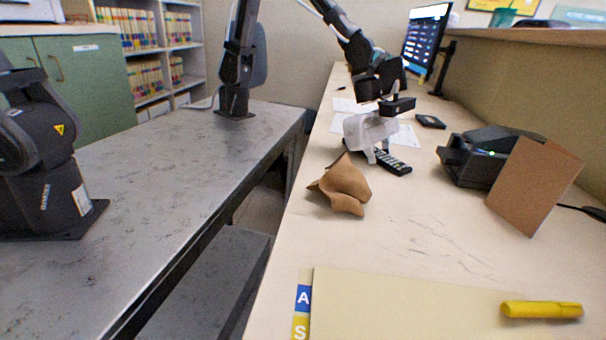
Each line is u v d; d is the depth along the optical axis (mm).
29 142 259
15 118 259
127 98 1491
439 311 301
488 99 1103
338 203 433
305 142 2565
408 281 333
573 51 729
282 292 310
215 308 781
